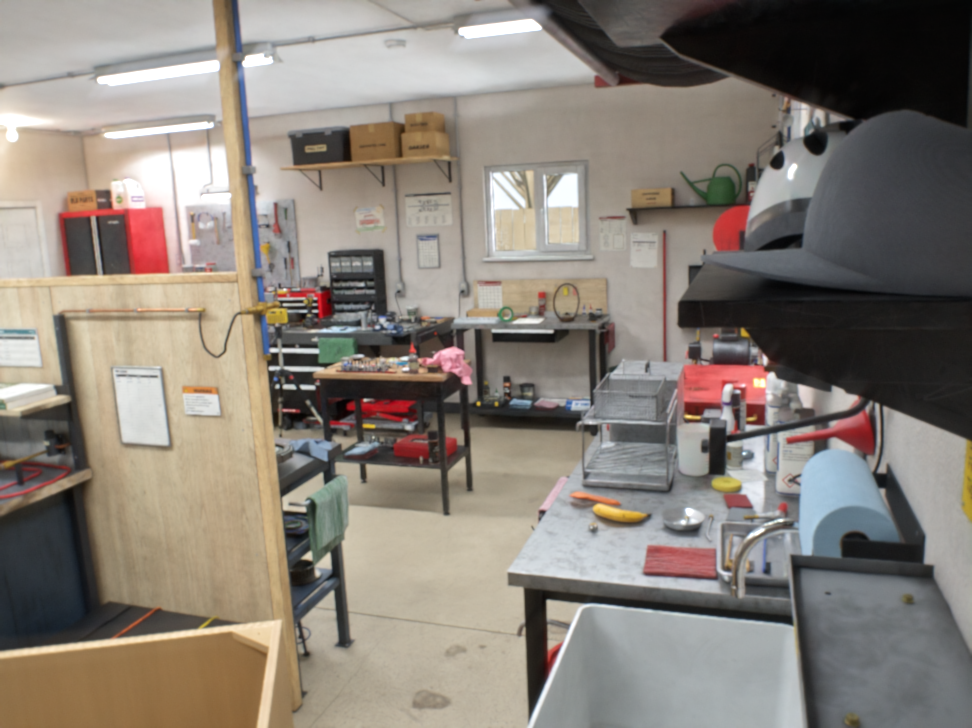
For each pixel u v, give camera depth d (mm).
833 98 896
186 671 1745
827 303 466
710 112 5924
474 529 4456
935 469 989
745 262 539
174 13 3518
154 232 7564
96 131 7544
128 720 1739
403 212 6870
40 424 2950
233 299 2591
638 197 5964
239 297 2585
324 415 4820
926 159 465
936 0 798
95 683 1710
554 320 6246
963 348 457
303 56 4628
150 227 7511
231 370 2647
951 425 467
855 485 1149
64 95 5447
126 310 2717
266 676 1565
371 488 5205
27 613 2735
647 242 6256
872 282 481
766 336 492
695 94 5934
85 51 4150
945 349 460
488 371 6899
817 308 468
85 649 1693
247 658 1766
